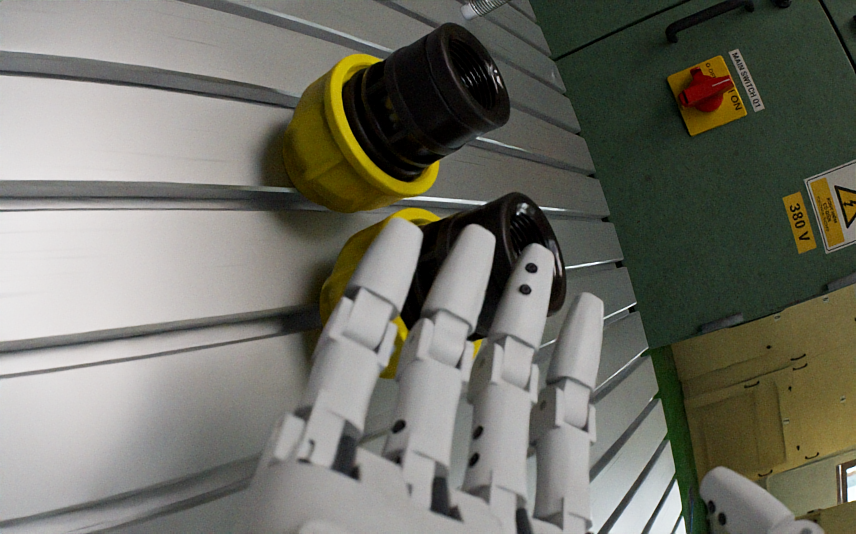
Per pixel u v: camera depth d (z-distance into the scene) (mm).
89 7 173
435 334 133
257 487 81
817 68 557
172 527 149
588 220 574
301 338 220
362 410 108
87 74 177
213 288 194
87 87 168
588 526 117
